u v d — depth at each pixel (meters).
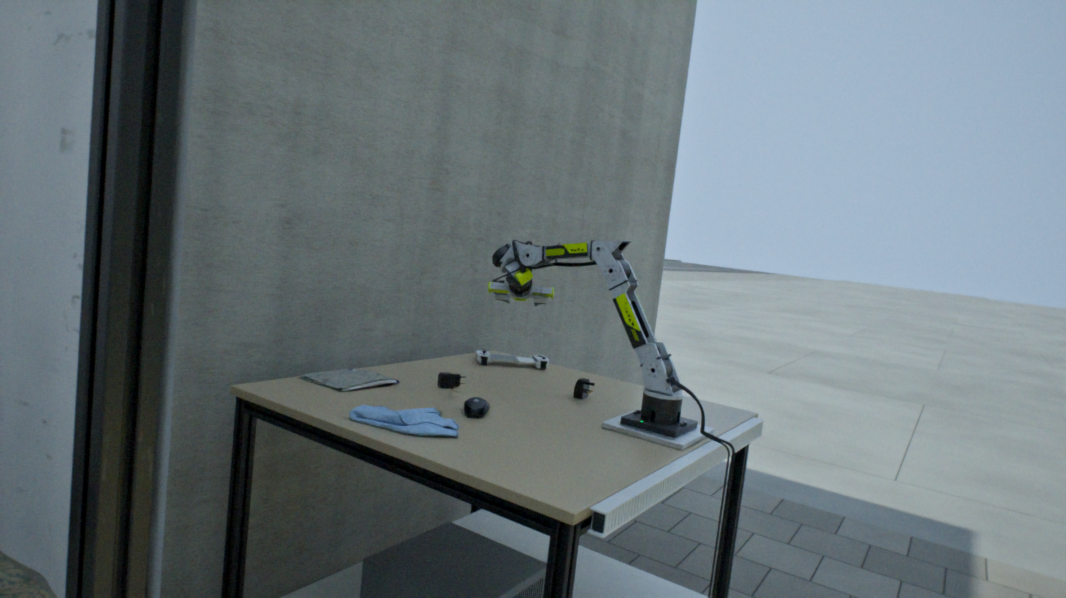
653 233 3.792
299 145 1.781
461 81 2.276
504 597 1.710
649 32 3.400
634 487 1.272
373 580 1.780
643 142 3.520
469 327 2.502
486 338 2.602
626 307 1.669
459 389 1.856
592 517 1.162
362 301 2.043
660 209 3.827
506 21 2.433
